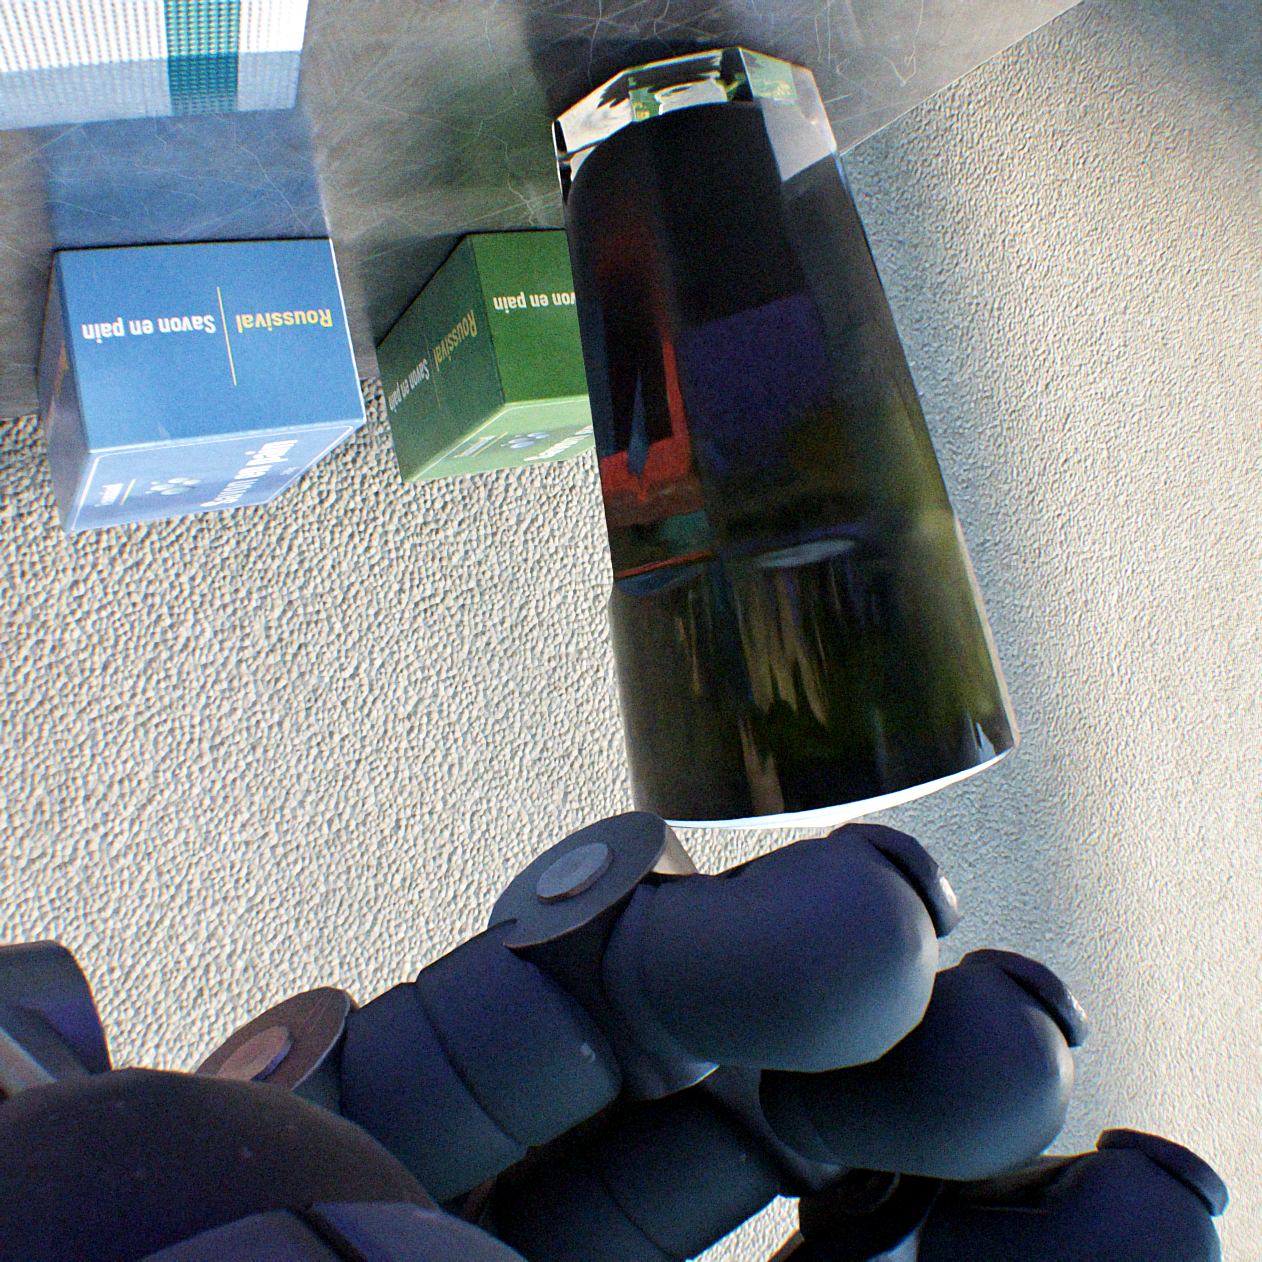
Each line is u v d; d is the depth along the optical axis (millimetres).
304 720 360
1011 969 81
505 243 264
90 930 322
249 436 231
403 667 379
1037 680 535
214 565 350
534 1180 90
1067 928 533
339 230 241
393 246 259
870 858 73
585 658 414
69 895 320
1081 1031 81
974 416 529
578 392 270
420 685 381
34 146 169
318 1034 83
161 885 333
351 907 363
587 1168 90
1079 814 543
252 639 354
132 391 217
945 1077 75
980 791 509
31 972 68
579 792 408
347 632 370
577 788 407
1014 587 532
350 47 165
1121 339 596
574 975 80
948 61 214
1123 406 591
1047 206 575
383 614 377
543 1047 79
